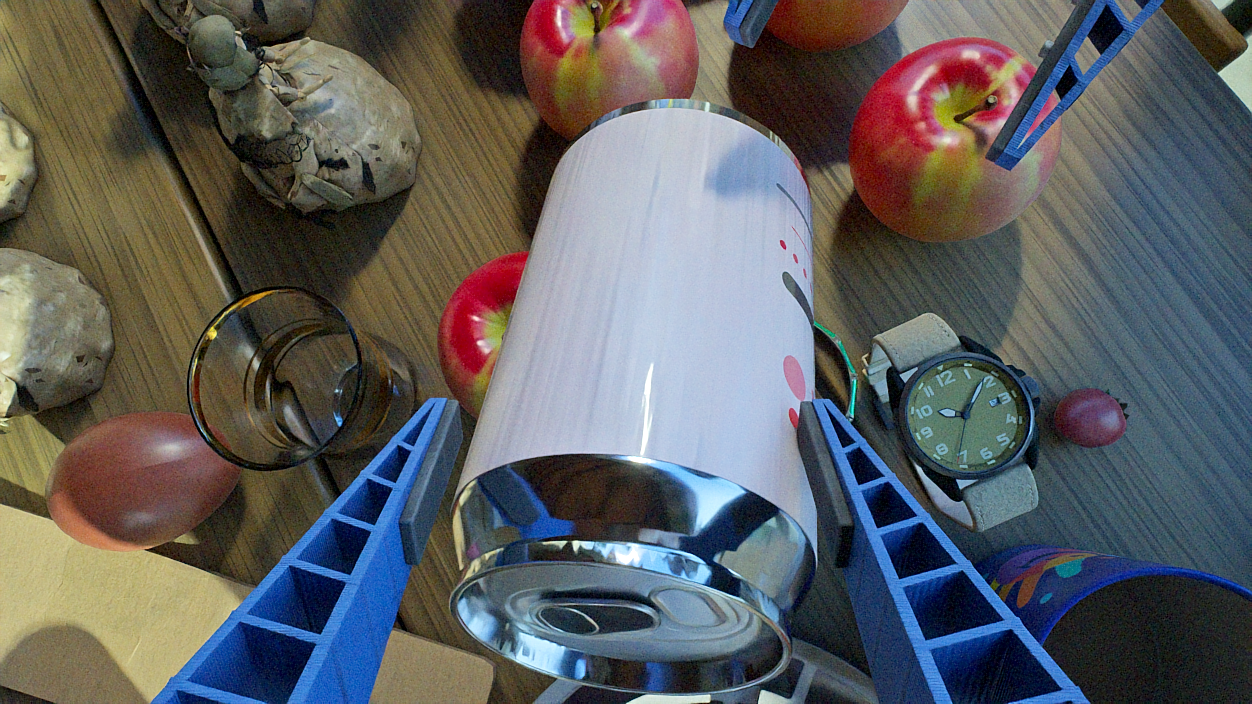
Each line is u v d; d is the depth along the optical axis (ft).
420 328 1.241
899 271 1.146
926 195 0.961
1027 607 0.810
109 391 1.304
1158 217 1.106
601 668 0.526
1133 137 1.128
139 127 1.377
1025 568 0.914
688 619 0.456
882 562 0.324
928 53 0.973
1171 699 0.962
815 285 1.161
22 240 1.375
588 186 0.553
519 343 0.488
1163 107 1.128
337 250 1.284
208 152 1.349
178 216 1.338
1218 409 1.056
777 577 0.416
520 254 1.022
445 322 1.011
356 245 1.281
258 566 1.218
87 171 1.378
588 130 0.611
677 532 0.390
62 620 1.233
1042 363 1.097
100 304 1.306
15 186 1.353
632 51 1.004
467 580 0.414
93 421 1.299
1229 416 1.053
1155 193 1.111
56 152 1.394
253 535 1.228
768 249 0.521
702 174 0.536
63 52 1.425
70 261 1.354
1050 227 1.125
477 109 1.287
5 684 1.223
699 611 0.445
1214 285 1.081
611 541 0.389
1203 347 1.071
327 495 1.226
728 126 0.575
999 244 1.132
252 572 1.218
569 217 0.542
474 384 0.983
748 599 0.391
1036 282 1.116
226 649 0.291
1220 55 1.219
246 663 0.304
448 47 1.313
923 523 0.347
